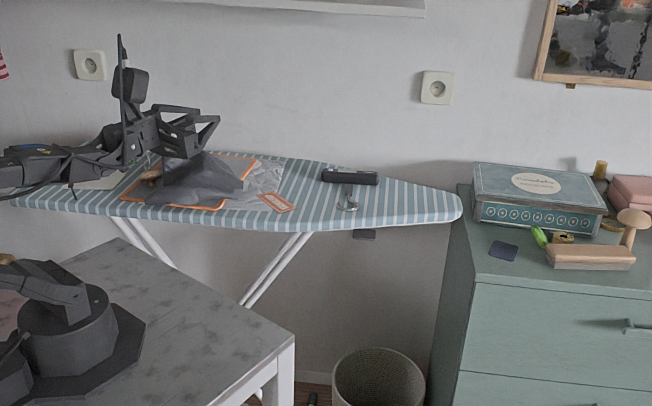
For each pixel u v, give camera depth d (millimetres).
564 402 1202
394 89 1363
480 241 1177
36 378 765
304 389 1822
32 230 1694
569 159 1396
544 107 1343
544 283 1061
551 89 1321
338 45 1329
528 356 1155
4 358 698
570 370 1159
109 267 1027
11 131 1542
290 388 928
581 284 1054
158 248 1387
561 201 1193
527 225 1224
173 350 841
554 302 1086
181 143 790
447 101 1344
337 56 1342
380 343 1746
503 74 1317
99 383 764
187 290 975
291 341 881
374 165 1464
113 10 1353
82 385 759
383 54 1327
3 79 1348
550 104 1338
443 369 1416
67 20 1377
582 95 1319
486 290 1091
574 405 1203
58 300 724
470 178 1450
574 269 1098
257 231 1604
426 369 1773
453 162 1435
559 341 1128
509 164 1420
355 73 1356
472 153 1417
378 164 1461
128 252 1075
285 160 1376
